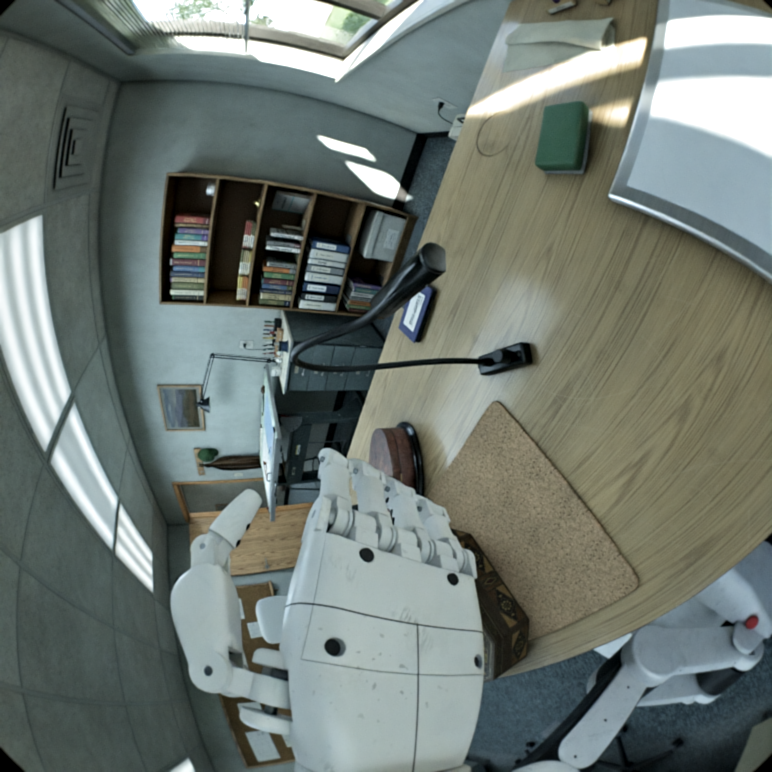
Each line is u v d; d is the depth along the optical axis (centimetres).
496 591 39.8
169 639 218.3
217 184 150.2
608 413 30.3
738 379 16.8
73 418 133.7
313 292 231.3
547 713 93.8
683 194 18.1
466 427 52.0
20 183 46.8
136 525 231.6
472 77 79.6
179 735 108.2
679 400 22.7
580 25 19.6
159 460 292.3
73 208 101.5
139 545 225.5
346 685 5.6
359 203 205.7
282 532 416.6
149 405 249.6
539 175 36.2
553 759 18.4
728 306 17.3
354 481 15.9
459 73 79.6
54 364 110.3
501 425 44.7
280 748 169.1
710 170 14.4
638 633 37.7
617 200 25.5
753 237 12.5
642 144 20.3
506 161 41.1
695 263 20.0
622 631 23.2
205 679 5.4
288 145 174.2
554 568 34.1
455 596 10.0
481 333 49.0
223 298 208.5
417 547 11.4
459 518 52.0
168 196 144.2
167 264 180.7
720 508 17.1
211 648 6.3
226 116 142.1
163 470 303.1
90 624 89.0
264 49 87.6
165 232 158.3
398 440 63.6
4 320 60.7
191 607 7.4
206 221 162.5
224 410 292.8
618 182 24.6
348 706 5.1
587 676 84.7
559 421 36.3
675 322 22.9
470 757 128.6
